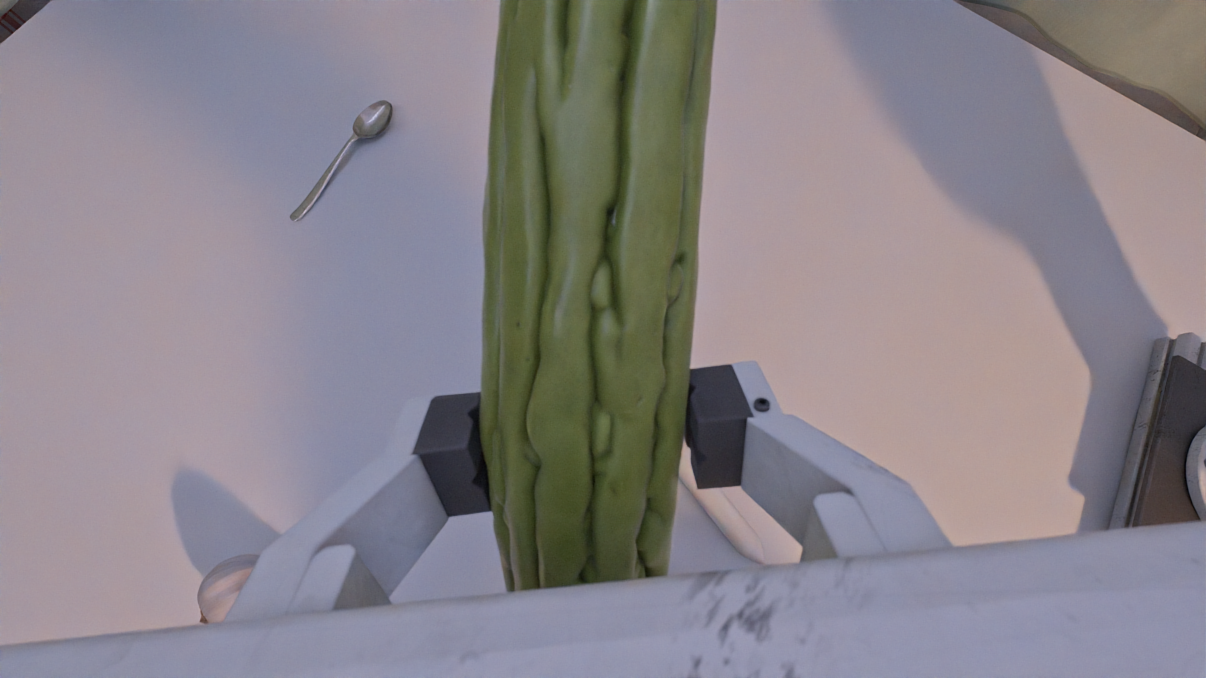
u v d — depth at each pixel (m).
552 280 0.070
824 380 0.451
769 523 0.416
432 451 0.083
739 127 0.503
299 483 0.383
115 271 0.404
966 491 0.442
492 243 0.076
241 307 0.408
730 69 0.519
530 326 0.072
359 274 0.426
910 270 0.488
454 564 0.383
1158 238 0.531
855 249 0.486
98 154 0.424
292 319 0.411
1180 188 0.550
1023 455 0.456
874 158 0.513
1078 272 0.509
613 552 0.080
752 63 0.524
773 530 0.415
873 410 0.450
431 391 0.410
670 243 0.071
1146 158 0.555
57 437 0.372
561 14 0.064
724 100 0.509
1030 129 0.545
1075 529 0.445
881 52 0.547
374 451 0.395
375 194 0.444
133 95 0.440
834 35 0.545
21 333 0.386
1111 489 0.458
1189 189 0.551
